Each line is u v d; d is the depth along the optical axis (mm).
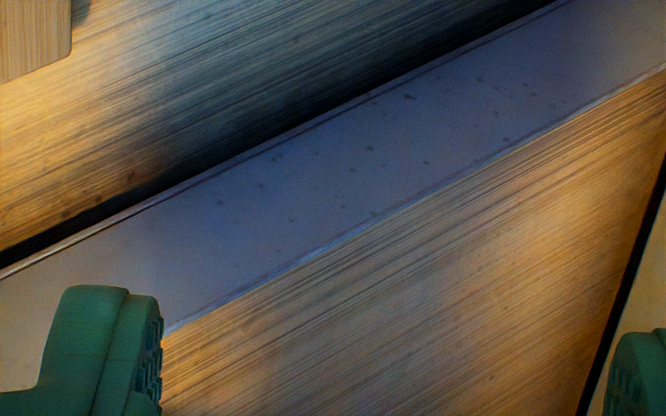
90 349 179
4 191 377
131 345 181
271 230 392
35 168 379
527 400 667
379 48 440
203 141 415
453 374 604
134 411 171
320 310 509
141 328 184
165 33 379
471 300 574
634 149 584
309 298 500
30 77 359
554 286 613
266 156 408
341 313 519
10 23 316
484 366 618
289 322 501
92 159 390
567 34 451
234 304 473
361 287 516
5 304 369
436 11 446
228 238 389
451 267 548
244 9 392
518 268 583
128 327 184
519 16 476
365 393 566
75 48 362
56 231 399
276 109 426
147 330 187
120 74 378
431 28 450
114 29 367
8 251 392
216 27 390
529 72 439
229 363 493
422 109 426
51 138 376
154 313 193
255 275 382
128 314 186
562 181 562
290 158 409
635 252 644
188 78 395
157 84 389
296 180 404
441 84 433
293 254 388
